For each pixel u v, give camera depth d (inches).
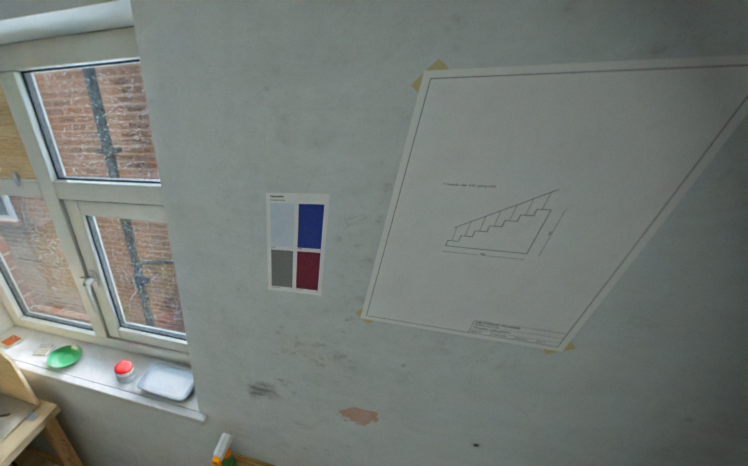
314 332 26.62
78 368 46.69
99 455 59.02
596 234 16.75
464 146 16.62
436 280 20.84
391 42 15.44
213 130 20.48
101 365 46.99
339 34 15.92
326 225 21.26
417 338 23.68
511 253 18.50
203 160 21.79
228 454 34.75
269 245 23.49
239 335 29.77
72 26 24.01
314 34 16.24
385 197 19.23
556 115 14.85
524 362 21.92
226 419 38.20
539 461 26.05
